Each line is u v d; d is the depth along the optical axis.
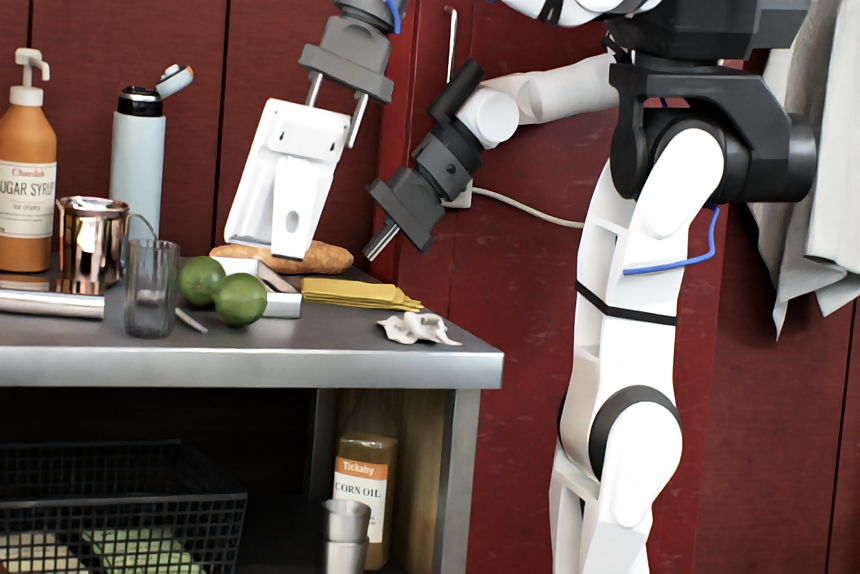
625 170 2.945
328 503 2.858
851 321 3.719
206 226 3.214
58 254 3.090
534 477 3.358
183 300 2.859
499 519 3.344
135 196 2.975
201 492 2.945
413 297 3.226
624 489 2.918
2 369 2.490
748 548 3.700
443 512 2.788
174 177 3.182
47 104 3.090
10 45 3.055
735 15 2.861
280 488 3.285
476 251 3.255
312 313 2.867
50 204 2.932
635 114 2.918
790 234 3.509
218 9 3.169
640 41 2.898
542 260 3.303
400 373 2.695
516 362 3.313
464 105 3.101
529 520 3.366
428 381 2.713
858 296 3.708
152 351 2.559
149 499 2.733
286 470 3.285
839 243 3.437
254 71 3.207
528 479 3.354
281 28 3.213
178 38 3.152
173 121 3.168
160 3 3.133
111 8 3.105
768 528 3.711
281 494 3.288
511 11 3.215
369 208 3.317
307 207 2.632
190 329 2.684
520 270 3.290
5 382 2.494
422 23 3.162
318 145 2.622
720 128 2.941
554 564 3.065
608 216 3.033
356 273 3.200
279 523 3.133
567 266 3.322
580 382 2.998
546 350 3.331
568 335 3.342
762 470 3.687
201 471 2.953
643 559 3.002
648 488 2.930
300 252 2.629
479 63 3.208
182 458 3.018
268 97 3.222
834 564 3.777
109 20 3.107
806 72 3.524
